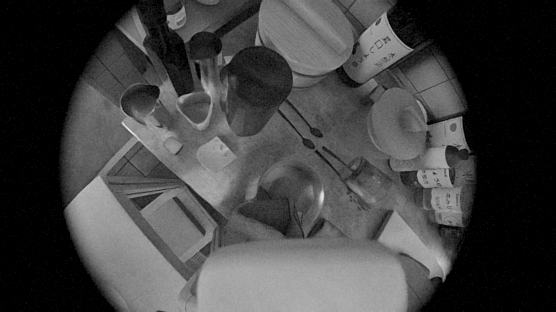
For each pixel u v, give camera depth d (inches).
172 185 30.23
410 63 16.83
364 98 20.16
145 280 12.16
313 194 16.40
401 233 19.30
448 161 13.75
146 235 12.63
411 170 18.10
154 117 11.31
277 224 14.14
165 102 14.84
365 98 20.20
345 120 19.21
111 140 41.64
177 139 14.89
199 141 15.33
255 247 2.38
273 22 12.81
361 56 15.65
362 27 17.46
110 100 26.12
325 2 14.32
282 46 12.82
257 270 2.03
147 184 20.04
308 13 12.74
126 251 12.01
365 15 16.20
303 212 14.83
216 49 13.46
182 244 35.40
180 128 15.01
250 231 11.53
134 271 12.02
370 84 20.61
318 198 15.88
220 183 15.50
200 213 40.46
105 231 11.73
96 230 11.55
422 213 21.39
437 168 15.25
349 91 19.68
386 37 12.77
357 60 16.23
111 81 23.88
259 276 1.99
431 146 17.24
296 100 17.91
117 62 22.29
